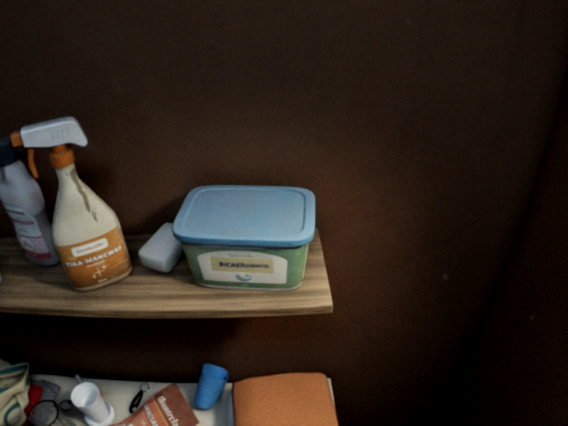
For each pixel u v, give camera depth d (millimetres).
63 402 855
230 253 528
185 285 580
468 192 685
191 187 642
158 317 545
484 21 514
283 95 568
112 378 948
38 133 429
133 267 611
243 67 540
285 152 620
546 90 579
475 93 580
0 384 788
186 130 587
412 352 949
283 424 735
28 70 505
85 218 508
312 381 833
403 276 790
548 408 611
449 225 724
